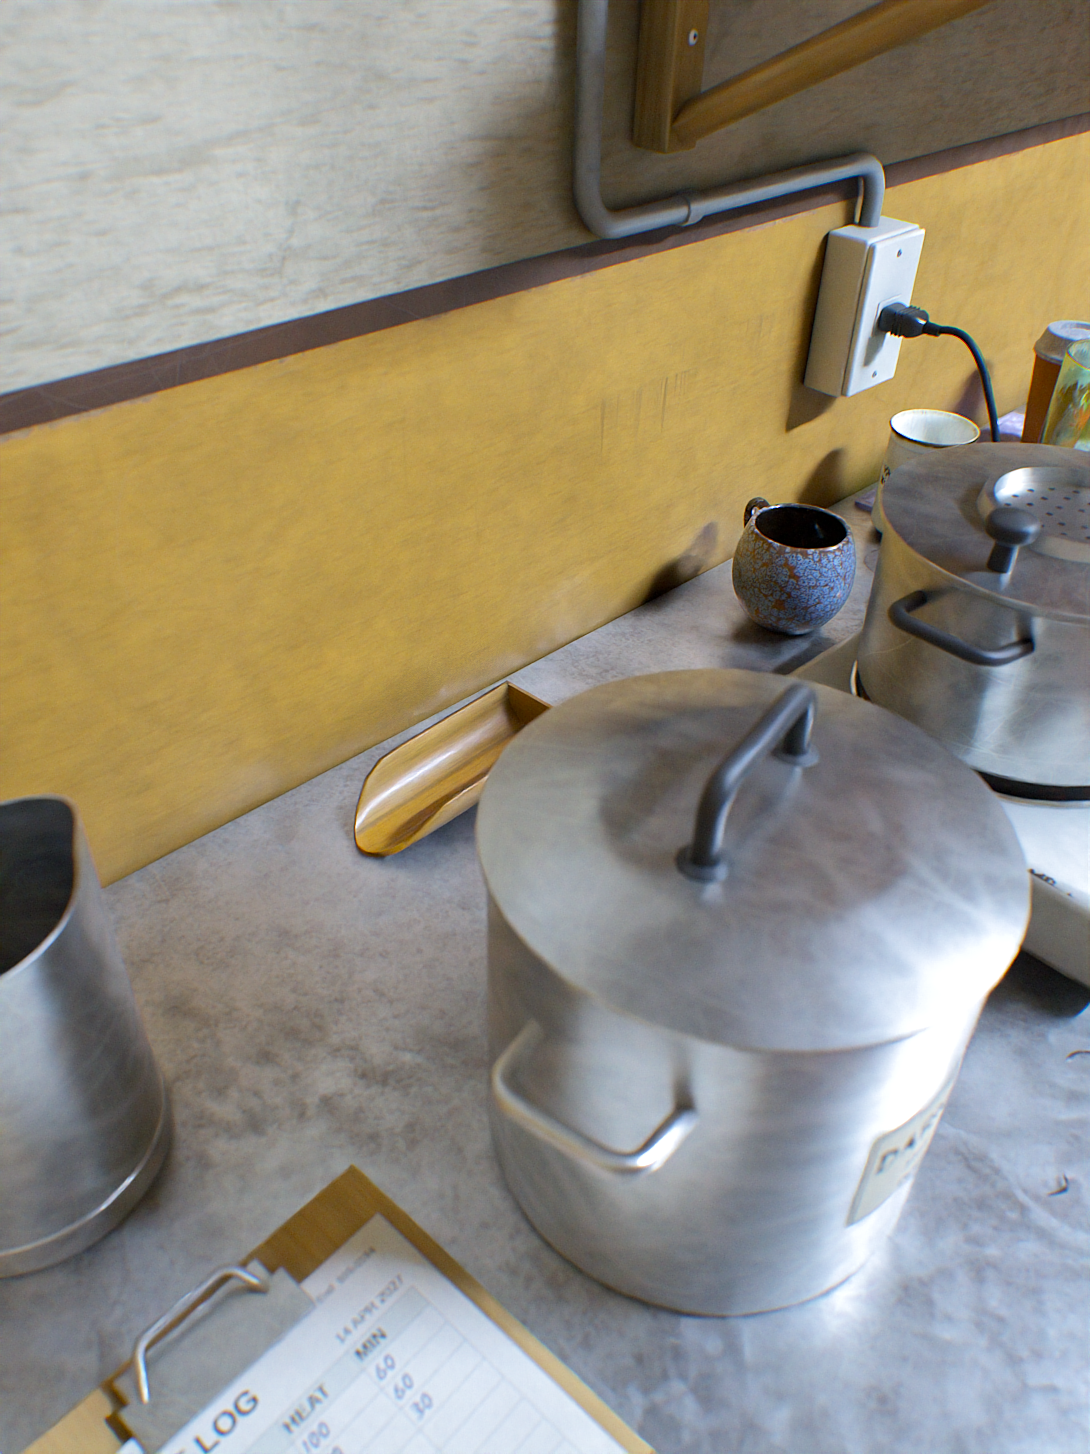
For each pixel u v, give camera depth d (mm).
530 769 484
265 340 601
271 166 560
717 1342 496
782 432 991
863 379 955
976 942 418
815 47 612
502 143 649
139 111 507
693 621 940
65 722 623
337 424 658
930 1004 397
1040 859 633
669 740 490
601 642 912
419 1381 474
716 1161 431
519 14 618
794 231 873
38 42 468
